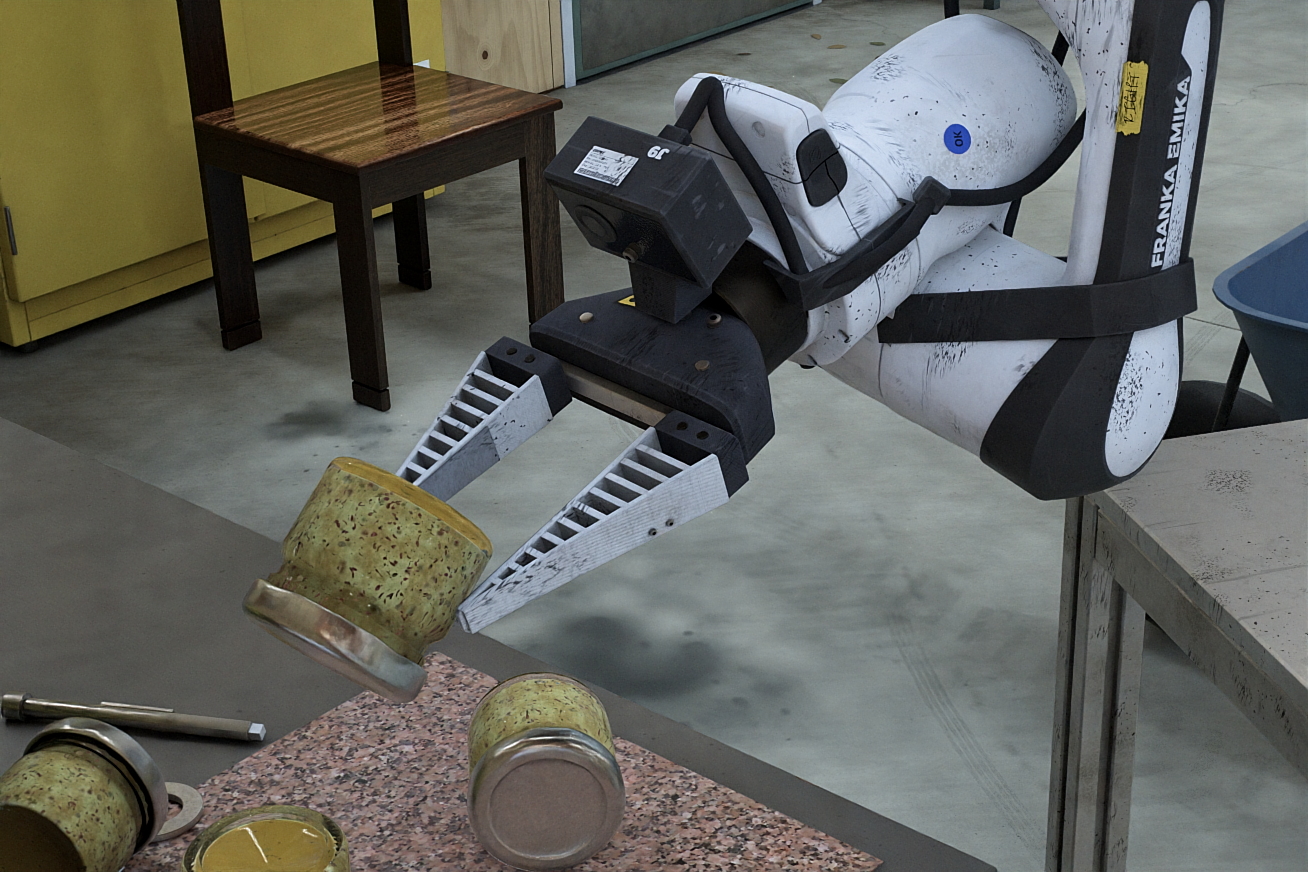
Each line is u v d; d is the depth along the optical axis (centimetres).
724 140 81.1
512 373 84.8
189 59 361.9
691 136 84.0
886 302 86.0
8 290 377.8
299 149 347.2
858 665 279.5
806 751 261.5
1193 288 89.9
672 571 304.6
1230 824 245.2
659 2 556.7
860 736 264.2
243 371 377.1
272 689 109.9
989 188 88.3
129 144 385.3
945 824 246.9
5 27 359.8
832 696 272.8
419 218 403.8
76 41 371.1
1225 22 574.2
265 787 101.6
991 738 262.8
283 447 347.4
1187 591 114.4
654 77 544.4
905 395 93.8
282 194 415.9
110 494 131.5
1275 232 424.0
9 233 370.4
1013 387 89.3
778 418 351.3
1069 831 135.7
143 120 386.2
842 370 96.4
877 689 274.0
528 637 289.0
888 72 88.6
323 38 413.4
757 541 312.1
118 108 381.4
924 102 87.1
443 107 365.9
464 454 81.6
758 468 334.3
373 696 108.7
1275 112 497.7
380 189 344.4
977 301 89.7
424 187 351.5
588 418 353.8
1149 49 83.5
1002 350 89.7
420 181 350.5
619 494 77.9
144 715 106.3
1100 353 87.5
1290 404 231.1
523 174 369.4
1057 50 95.5
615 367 82.3
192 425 356.6
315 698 109.0
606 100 526.7
